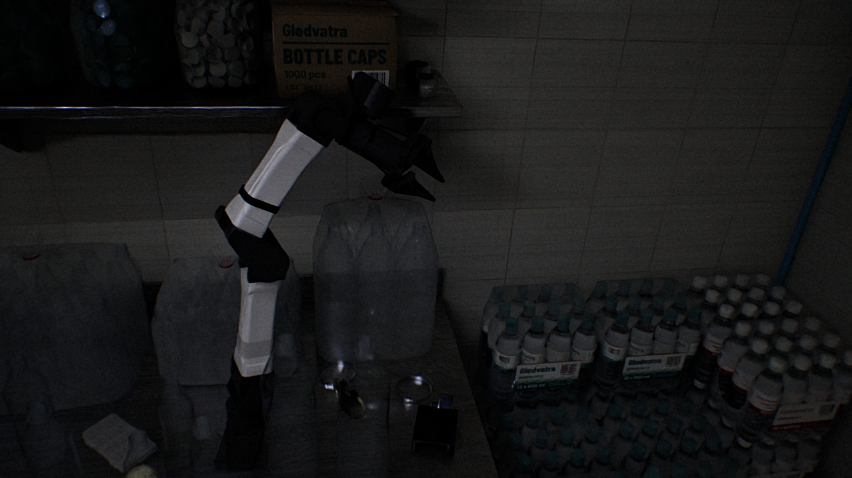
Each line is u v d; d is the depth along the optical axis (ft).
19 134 4.221
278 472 3.744
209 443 3.900
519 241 5.371
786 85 5.093
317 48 3.619
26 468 3.668
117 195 4.560
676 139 5.156
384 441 3.994
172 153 4.483
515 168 5.025
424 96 3.922
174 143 4.451
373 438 4.010
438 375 4.550
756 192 5.561
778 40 4.888
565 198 5.244
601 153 5.097
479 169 4.973
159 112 3.523
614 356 5.224
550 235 5.397
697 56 4.833
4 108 3.371
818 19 4.861
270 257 3.376
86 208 4.566
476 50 4.510
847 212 5.311
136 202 4.610
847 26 4.933
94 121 4.283
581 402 5.803
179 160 4.516
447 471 3.821
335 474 3.755
